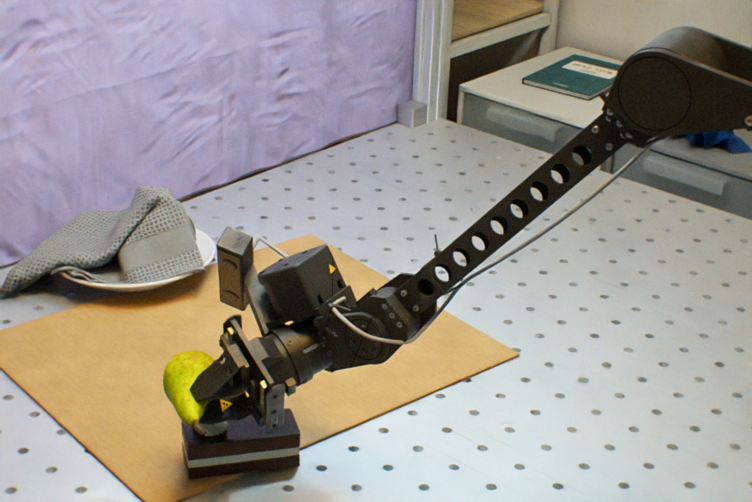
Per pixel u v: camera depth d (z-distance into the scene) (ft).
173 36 6.379
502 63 10.044
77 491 4.569
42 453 4.735
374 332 4.207
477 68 10.218
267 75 6.933
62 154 6.075
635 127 3.492
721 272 6.226
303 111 7.228
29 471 4.636
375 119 7.703
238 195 6.831
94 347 5.383
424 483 4.653
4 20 5.618
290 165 7.216
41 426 4.887
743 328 5.745
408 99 7.918
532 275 6.130
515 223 3.886
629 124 3.497
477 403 5.131
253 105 6.945
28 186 5.995
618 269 6.217
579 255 6.337
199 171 6.804
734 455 4.875
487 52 10.107
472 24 9.017
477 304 5.857
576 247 6.415
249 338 5.492
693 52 3.437
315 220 6.589
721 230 6.650
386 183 7.039
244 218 6.581
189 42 6.473
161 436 4.832
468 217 6.685
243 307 4.732
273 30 6.852
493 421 5.022
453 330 5.612
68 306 5.711
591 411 5.120
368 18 7.391
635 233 6.583
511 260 6.275
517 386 5.253
